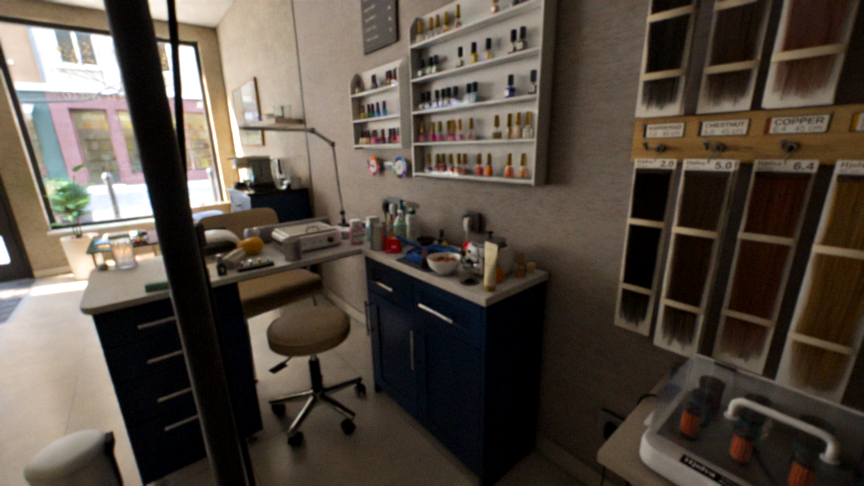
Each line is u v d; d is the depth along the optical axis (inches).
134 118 7.16
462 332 45.14
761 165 29.03
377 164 75.03
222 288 49.57
